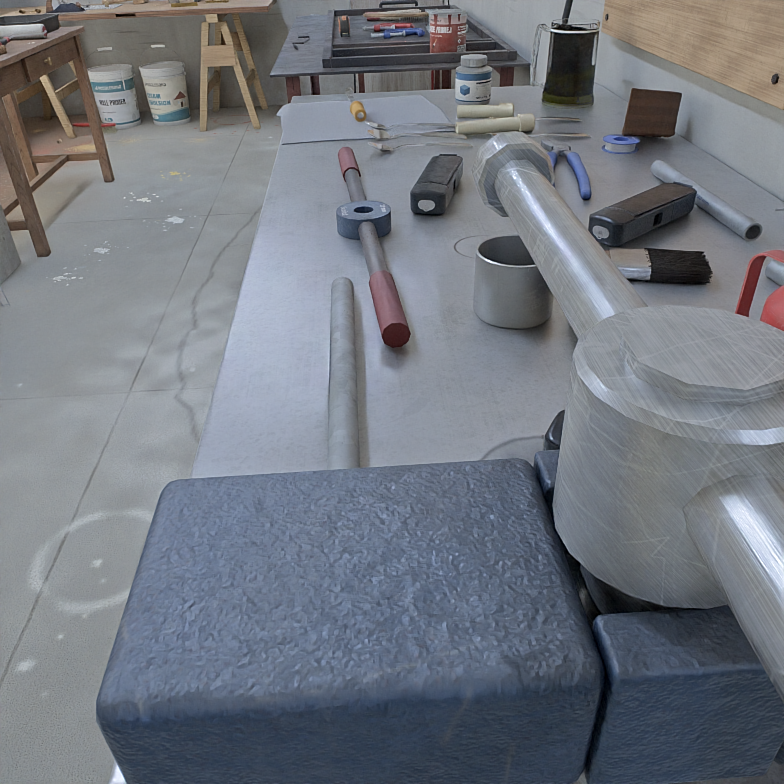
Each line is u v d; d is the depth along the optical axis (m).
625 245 0.758
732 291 0.661
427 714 0.077
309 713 0.076
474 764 0.084
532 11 1.996
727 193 0.886
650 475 0.072
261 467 0.469
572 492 0.083
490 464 0.106
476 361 0.571
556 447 0.435
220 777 0.082
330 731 0.078
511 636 0.081
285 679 0.077
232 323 0.639
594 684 0.077
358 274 0.717
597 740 0.084
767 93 0.857
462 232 0.804
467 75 1.300
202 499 0.102
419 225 0.826
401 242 0.784
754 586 0.060
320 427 0.504
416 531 0.095
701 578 0.077
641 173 0.963
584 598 0.098
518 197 0.142
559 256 0.117
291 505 0.100
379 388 0.543
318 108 1.350
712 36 0.978
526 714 0.079
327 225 0.835
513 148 0.156
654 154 1.036
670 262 0.681
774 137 0.885
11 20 3.357
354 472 0.106
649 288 0.671
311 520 0.097
